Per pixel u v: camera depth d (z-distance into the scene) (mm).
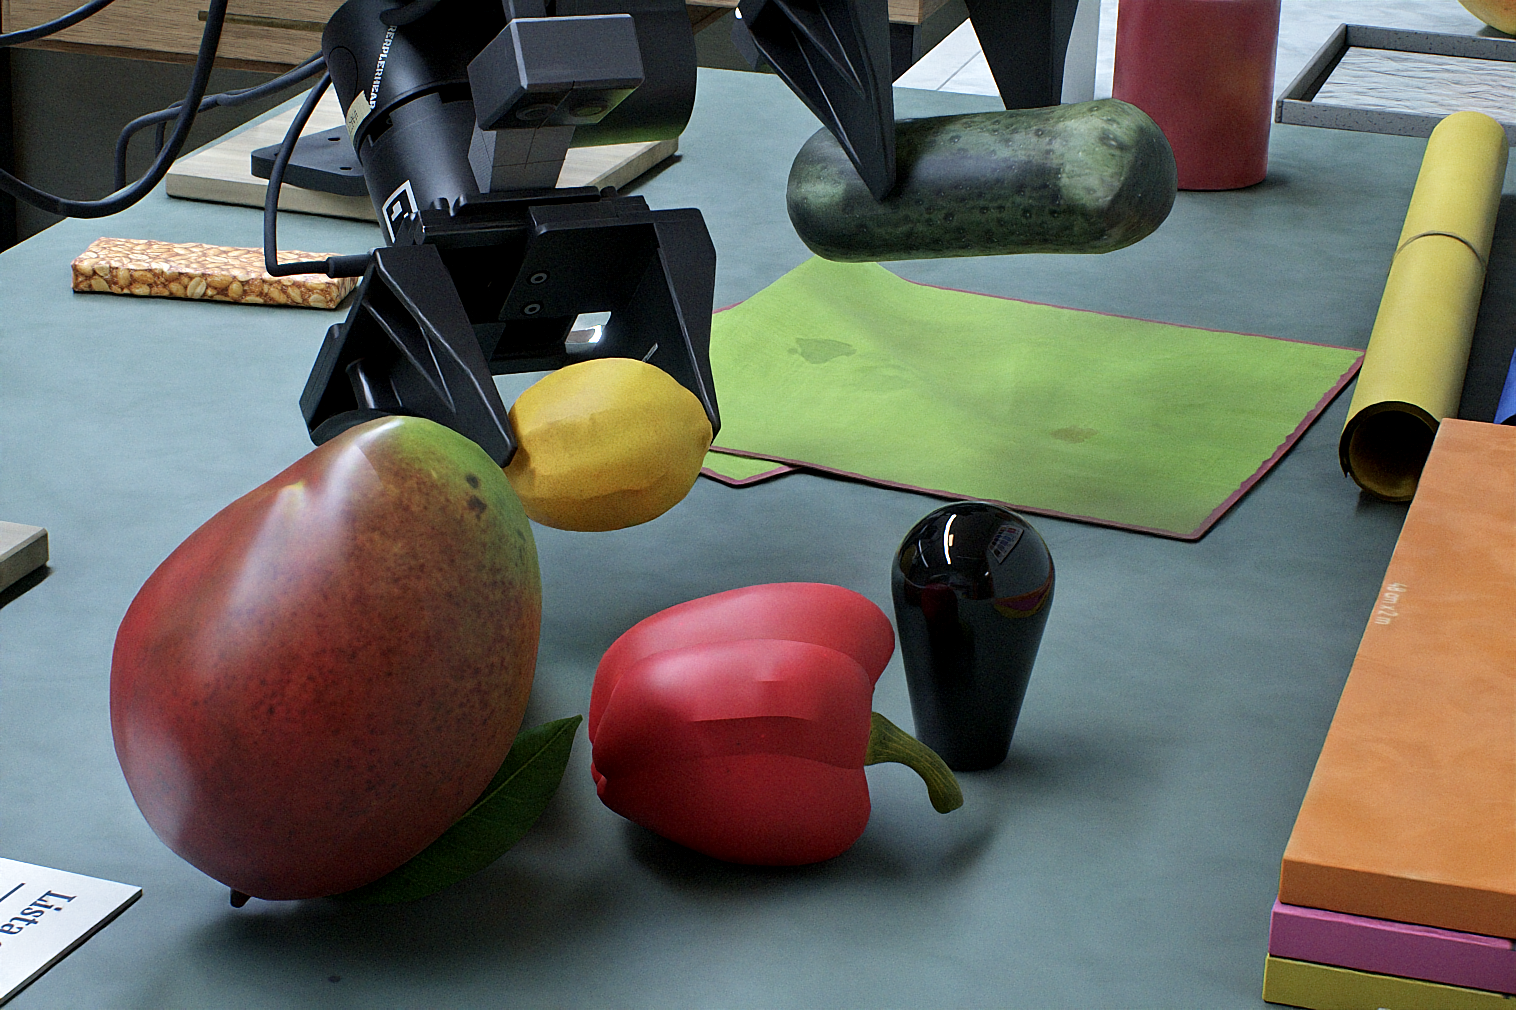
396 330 1120
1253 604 1226
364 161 1193
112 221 1643
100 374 1425
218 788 908
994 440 1378
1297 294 1596
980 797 1065
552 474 1086
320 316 1511
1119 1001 943
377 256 1105
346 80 1201
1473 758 1000
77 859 1003
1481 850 942
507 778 992
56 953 944
